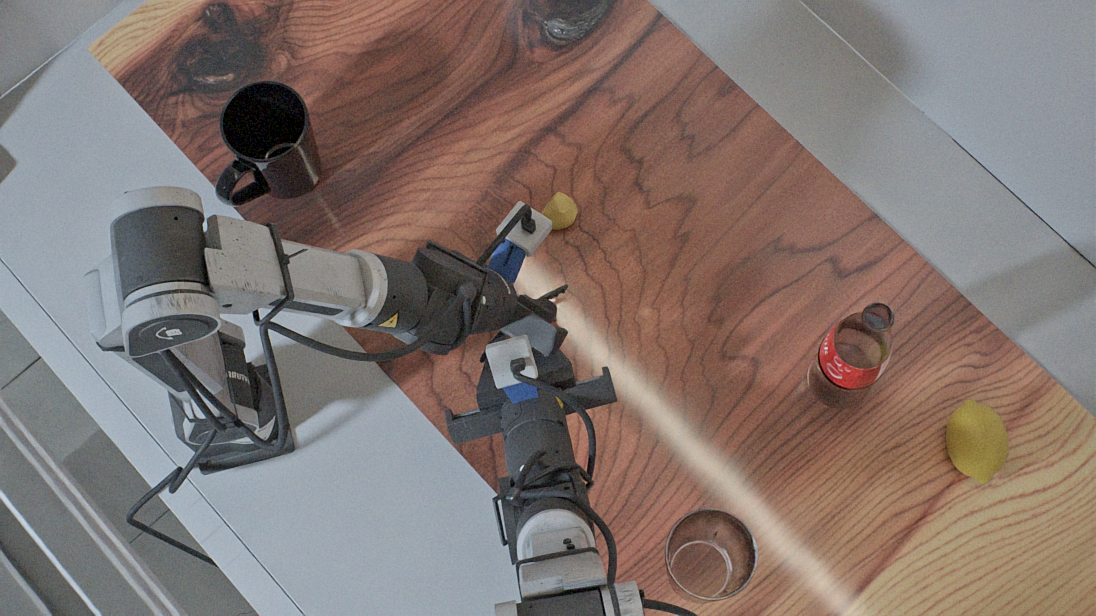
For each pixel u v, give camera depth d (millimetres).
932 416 1292
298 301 979
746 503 1273
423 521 1280
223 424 1136
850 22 1372
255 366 1326
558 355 1243
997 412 1291
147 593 421
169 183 1382
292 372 1324
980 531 1261
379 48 1414
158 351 946
